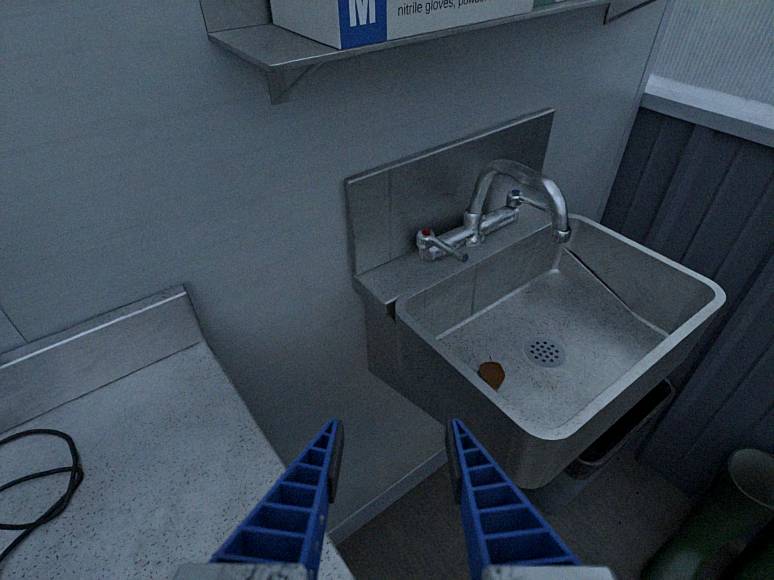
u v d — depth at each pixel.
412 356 0.664
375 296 0.678
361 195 0.626
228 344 0.644
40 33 0.360
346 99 0.553
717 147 0.918
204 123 0.469
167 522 0.418
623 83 0.902
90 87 0.397
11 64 0.359
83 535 0.410
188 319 0.553
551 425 0.647
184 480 0.447
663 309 0.762
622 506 1.318
